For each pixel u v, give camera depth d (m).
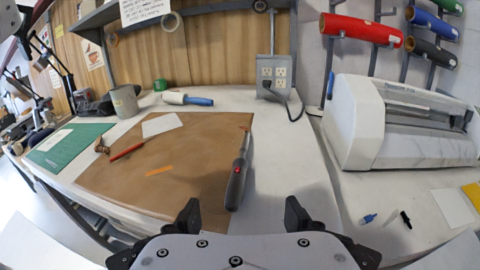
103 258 0.819
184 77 0.892
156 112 0.603
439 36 0.400
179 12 0.663
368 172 0.409
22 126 0.905
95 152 0.396
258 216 0.236
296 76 0.816
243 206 0.253
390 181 0.365
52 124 0.987
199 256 0.061
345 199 0.348
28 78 1.121
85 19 0.494
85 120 0.629
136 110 0.603
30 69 1.037
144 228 0.237
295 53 0.685
